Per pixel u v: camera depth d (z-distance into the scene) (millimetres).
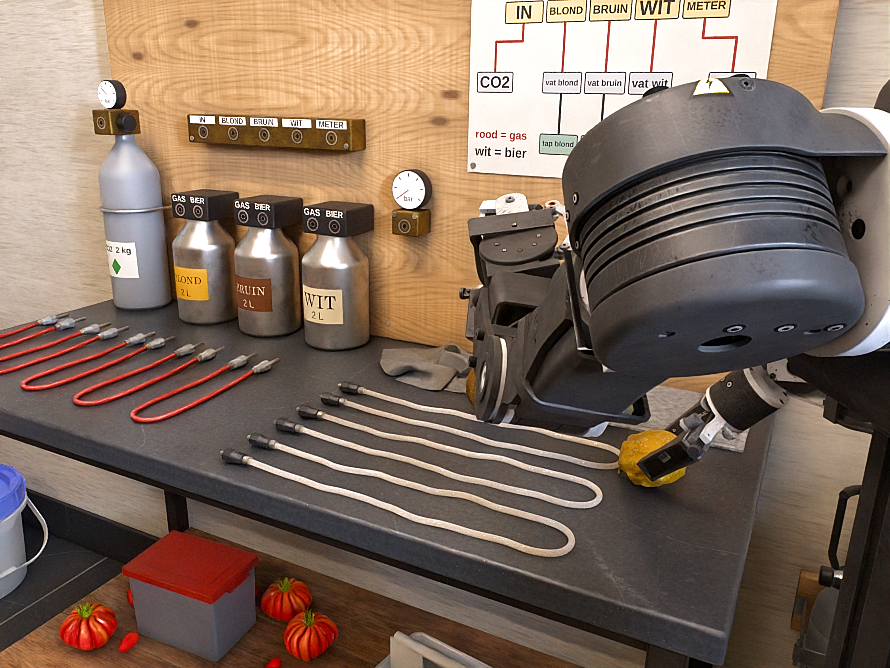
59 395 1085
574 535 758
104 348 1281
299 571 1641
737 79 273
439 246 1251
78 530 2078
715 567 710
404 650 1235
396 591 1597
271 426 994
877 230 280
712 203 262
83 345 1282
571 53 1066
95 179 1687
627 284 275
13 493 1853
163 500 1885
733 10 958
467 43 1135
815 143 272
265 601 1474
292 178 1353
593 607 674
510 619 1475
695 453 723
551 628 1435
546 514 795
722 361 316
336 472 877
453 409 1054
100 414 1024
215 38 1349
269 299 1322
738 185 263
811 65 937
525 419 493
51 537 2136
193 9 1355
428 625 1481
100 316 1459
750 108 268
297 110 1309
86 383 1130
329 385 1134
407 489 842
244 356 1206
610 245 287
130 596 1524
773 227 256
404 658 1239
